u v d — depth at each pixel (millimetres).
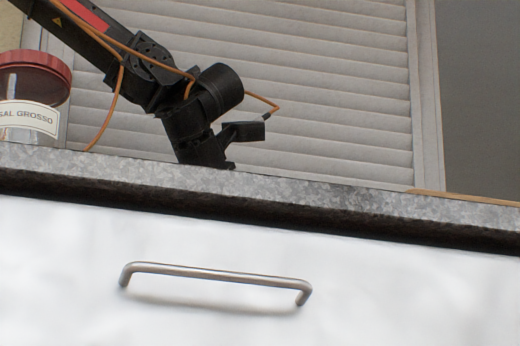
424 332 1173
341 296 1170
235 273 1111
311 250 1185
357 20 2044
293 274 1169
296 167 1897
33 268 1113
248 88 1939
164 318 1120
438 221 1196
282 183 1176
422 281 1197
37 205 1142
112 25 1636
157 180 1147
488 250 1244
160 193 1151
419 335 1170
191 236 1163
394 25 2056
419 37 2087
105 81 1656
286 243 1182
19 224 1129
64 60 1876
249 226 1182
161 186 1145
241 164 1867
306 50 2000
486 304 1202
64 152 1139
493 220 1211
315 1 2045
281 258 1174
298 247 1183
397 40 2042
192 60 1936
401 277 1194
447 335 1177
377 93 1993
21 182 1137
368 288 1180
